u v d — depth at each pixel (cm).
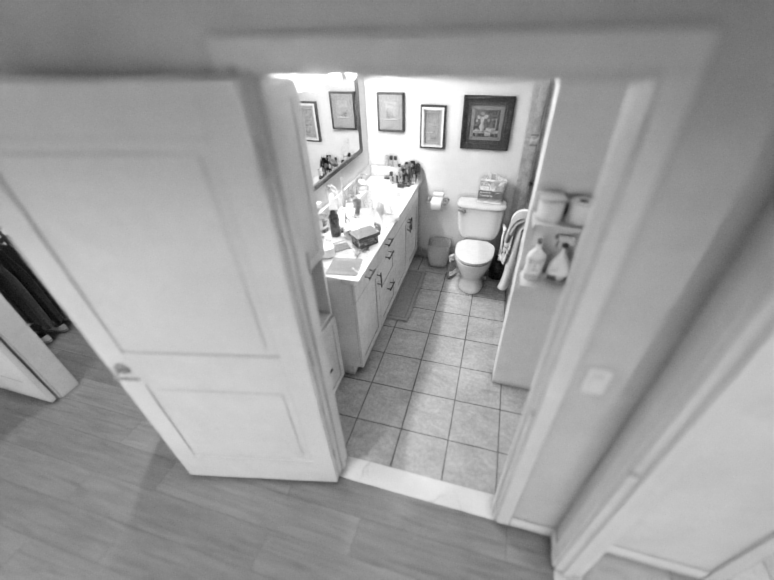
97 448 224.6
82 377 271.2
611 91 142.4
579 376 114.1
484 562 173.7
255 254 112.1
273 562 175.0
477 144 318.1
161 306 128.5
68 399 255.1
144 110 88.1
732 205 74.8
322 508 194.4
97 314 133.7
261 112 94.2
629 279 90.5
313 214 178.1
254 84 90.3
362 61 76.4
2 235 282.3
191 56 86.7
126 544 182.1
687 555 159.3
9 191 104.3
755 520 132.7
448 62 72.3
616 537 137.9
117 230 110.0
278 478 205.6
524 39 66.9
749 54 61.0
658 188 76.7
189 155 94.6
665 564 167.4
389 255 289.9
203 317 130.7
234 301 125.0
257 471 201.8
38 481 208.6
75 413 245.6
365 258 231.0
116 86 85.1
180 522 189.9
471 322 314.6
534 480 156.6
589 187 165.6
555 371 114.0
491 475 207.2
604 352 105.9
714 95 65.3
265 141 97.8
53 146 95.7
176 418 174.5
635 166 74.3
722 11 58.9
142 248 113.6
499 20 67.2
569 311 100.8
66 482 207.8
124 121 89.9
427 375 267.5
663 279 88.1
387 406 246.1
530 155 312.7
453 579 168.5
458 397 251.2
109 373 274.0
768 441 109.2
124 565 175.0
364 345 255.8
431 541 181.1
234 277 118.5
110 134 92.1
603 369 109.4
